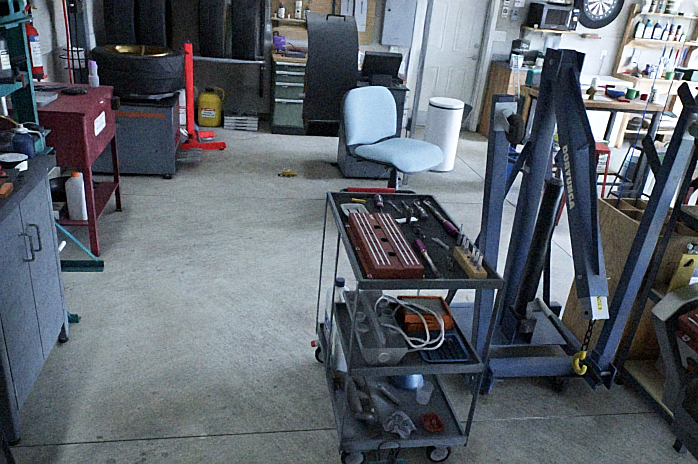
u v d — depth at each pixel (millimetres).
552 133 2477
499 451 2308
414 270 1778
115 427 2235
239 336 2857
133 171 4754
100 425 2238
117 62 4314
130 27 5595
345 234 2040
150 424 2266
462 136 7178
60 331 2637
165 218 4074
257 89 6774
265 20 6463
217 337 2833
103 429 2220
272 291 3287
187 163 5226
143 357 2639
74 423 2235
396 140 4338
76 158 3200
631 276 2370
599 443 2404
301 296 3266
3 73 2534
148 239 3746
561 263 4001
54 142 3144
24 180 2072
